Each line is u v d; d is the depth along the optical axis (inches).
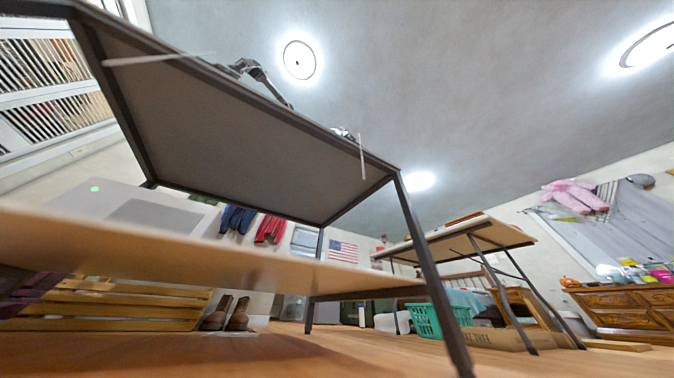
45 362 13.36
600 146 84.50
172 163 38.61
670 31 49.08
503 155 91.51
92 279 39.98
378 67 61.64
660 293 61.00
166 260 16.27
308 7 50.27
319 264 15.10
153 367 13.49
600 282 76.60
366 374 14.43
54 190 46.24
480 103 70.29
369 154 34.01
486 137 83.09
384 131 82.79
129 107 28.03
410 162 98.54
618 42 53.58
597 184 94.29
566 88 64.54
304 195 46.87
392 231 178.36
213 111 27.98
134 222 21.12
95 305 32.27
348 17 51.60
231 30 55.14
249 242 62.62
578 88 64.37
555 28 51.65
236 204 49.91
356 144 33.10
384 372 15.20
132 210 21.73
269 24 53.60
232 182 43.45
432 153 92.52
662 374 19.60
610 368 21.22
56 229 10.43
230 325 38.27
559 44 54.54
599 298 70.48
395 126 80.38
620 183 85.73
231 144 33.43
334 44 56.91
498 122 76.62
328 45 57.18
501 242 51.92
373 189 41.17
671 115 70.97
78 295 30.12
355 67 61.93
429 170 103.17
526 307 95.20
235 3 50.23
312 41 56.52
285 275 20.22
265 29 54.60
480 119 75.84
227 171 40.05
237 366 14.76
